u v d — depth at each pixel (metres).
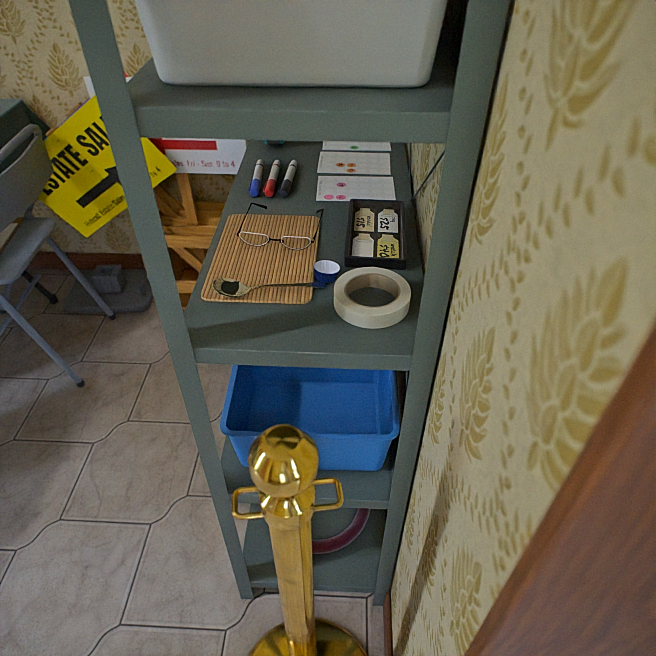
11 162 1.723
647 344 0.196
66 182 1.727
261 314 0.762
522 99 0.394
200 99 0.507
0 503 1.498
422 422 0.792
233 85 0.531
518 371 0.383
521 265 0.384
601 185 0.266
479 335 0.497
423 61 0.507
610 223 0.255
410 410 0.774
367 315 0.724
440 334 0.668
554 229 0.324
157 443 1.648
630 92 0.241
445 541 0.624
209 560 1.379
